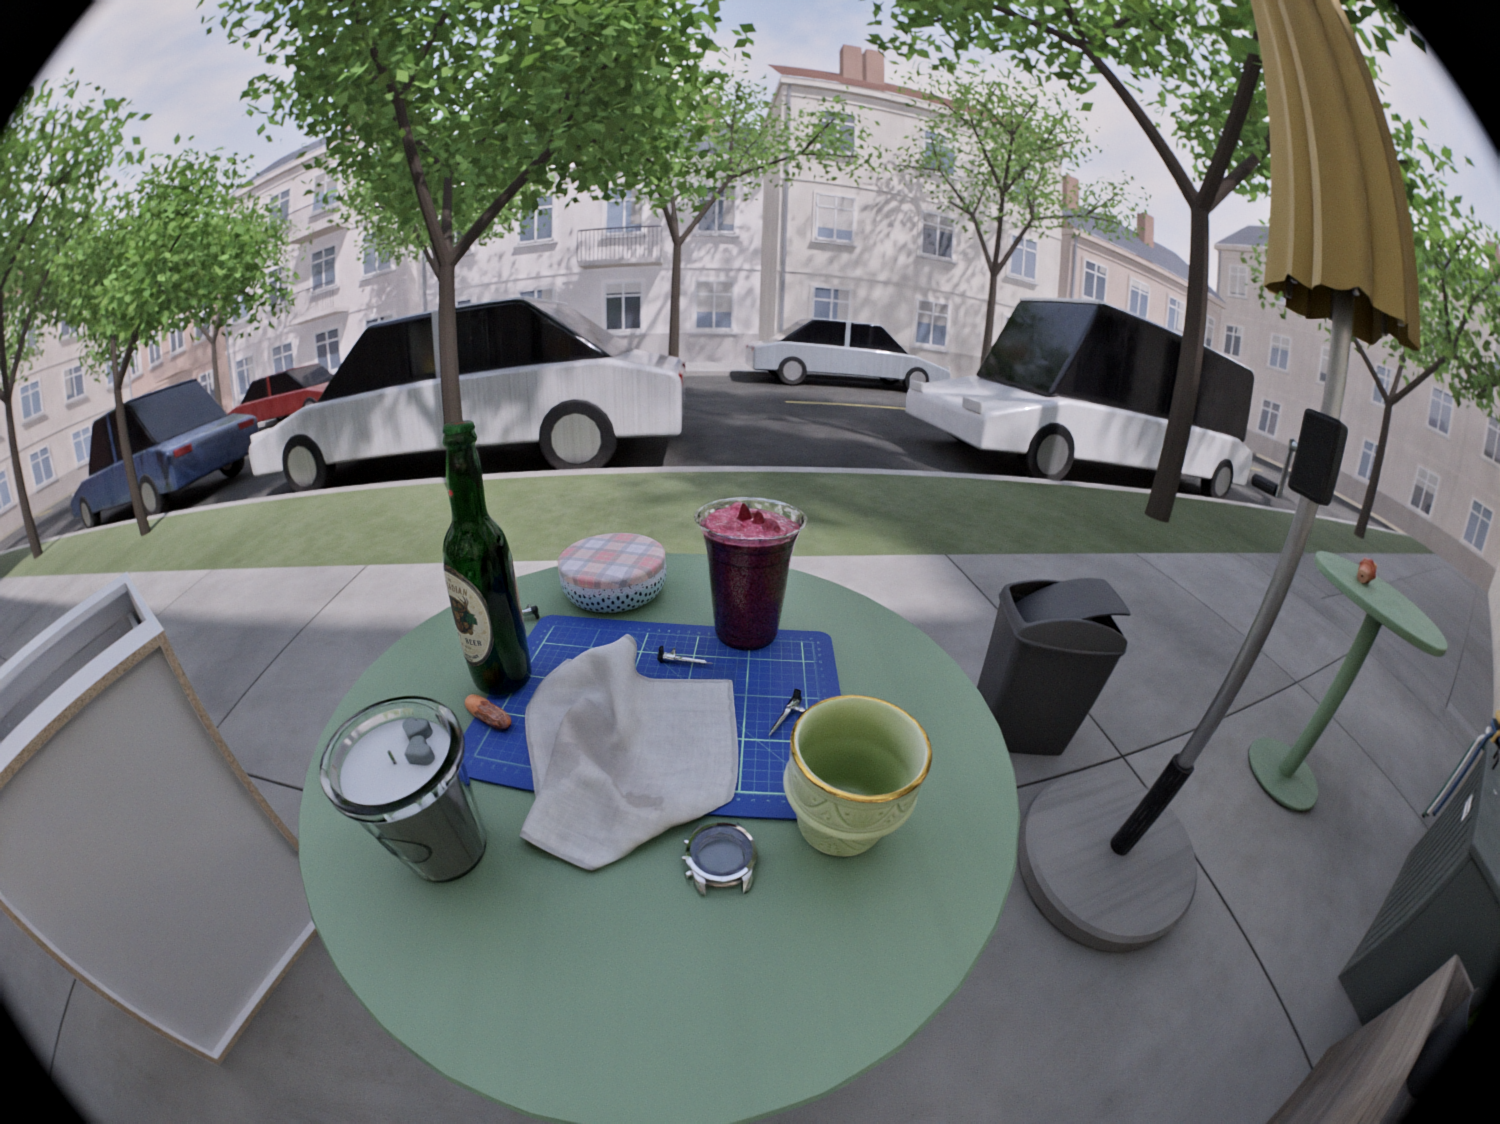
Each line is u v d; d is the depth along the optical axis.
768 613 0.439
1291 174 0.235
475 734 0.339
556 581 0.568
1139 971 0.577
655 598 0.542
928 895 0.241
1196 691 1.359
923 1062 0.533
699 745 0.349
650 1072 0.149
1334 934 0.358
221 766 0.479
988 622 1.827
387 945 0.179
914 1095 0.477
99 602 0.398
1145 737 1.200
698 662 0.432
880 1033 0.168
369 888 0.208
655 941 0.217
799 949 0.215
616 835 0.270
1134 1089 0.346
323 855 0.216
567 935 0.213
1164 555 2.529
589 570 0.492
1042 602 1.142
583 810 0.281
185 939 0.290
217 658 1.285
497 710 0.346
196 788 0.418
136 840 0.267
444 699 0.374
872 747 0.299
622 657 0.376
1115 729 1.251
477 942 0.198
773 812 0.299
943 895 0.240
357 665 1.415
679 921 0.229
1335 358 0.319
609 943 0.213
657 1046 0.162
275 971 0.459
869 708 0.289
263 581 1.874
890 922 0.227
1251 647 0.547
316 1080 0.308
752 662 0.442
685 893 0.246
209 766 0.453
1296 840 0.678
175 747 0.390
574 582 0.487
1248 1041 0.292
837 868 0.263
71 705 0.196
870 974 0.199
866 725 0.296
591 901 0.235
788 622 0.508
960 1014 0.608
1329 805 0.713
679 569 0.605
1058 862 0.819
